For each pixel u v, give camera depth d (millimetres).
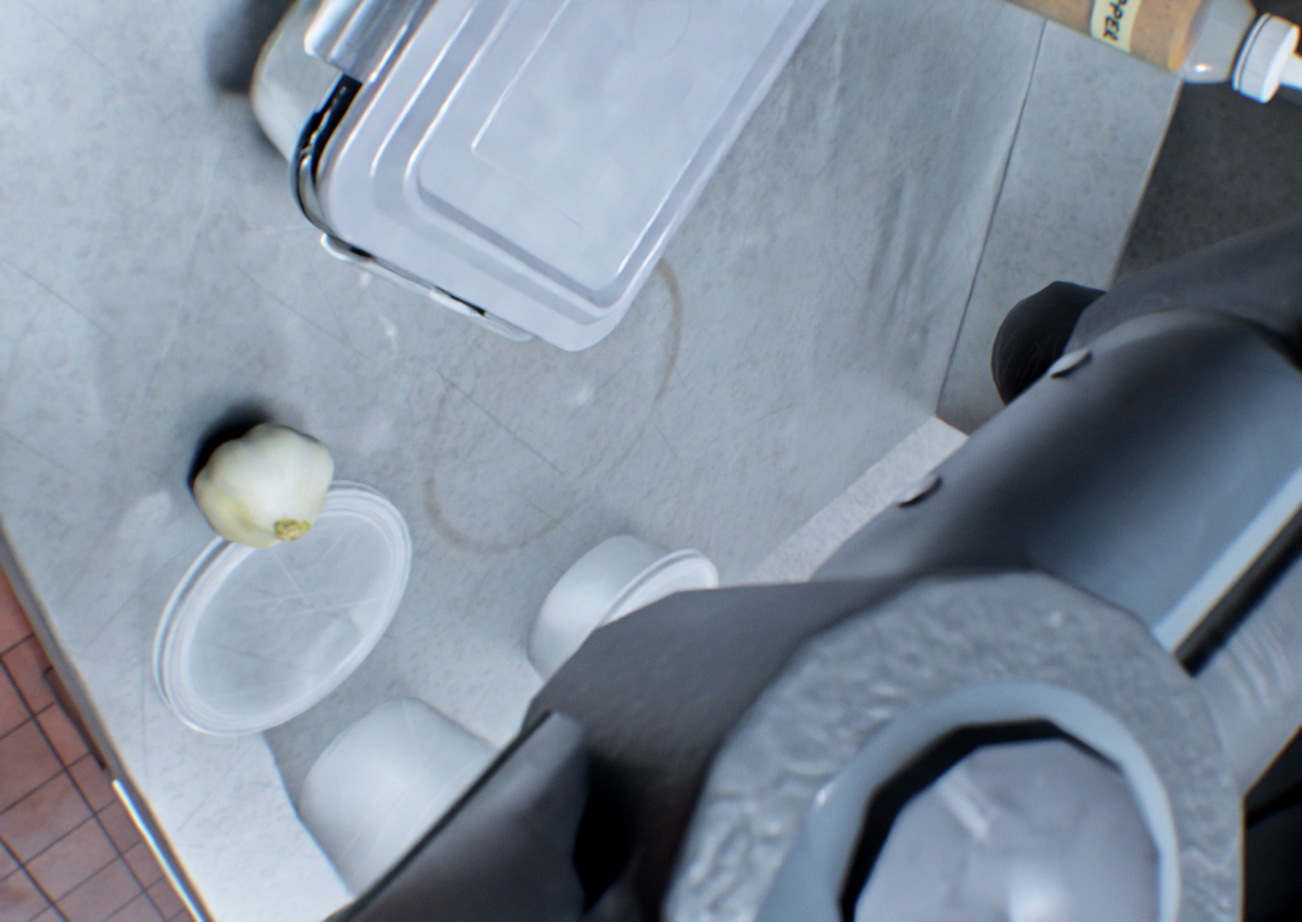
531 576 611
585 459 589
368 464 462
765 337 668
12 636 1484
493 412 508
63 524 356
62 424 336
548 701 50
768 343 675
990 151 776
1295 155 673
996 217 841
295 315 389
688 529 730
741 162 550
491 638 614
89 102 287
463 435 501
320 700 523
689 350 610
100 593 384
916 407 941
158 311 343
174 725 451
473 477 523
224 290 360
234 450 379
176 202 327
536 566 610
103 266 319
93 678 402
